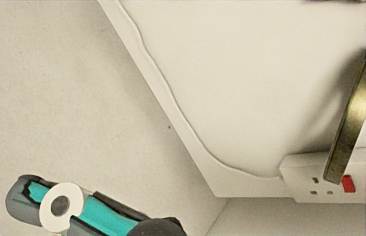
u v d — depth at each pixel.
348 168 0.425
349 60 0.385
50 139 0.489
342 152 0.279
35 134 0.475
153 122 0.632
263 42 0.429
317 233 0.541
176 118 0.596
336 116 0.431
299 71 0.424
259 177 0.551
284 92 0.452
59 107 0.507
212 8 0.441
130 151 0.584
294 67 0.425
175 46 0.508
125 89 0.599
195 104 0.553
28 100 0.476
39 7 0.511
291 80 0.437
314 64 0.409
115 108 0.577
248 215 0.664
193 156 0.629
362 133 0.425
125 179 0.568
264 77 0.456
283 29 0.406
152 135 0.625
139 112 0.613
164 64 0.540
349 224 0.526
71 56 0.535
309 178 0.467
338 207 0.567
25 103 0.473
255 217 0.648
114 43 0.599
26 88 0.477
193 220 0.663
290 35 0.405
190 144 0.615
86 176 0.519
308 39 0.396
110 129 0.563
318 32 0.386
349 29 0.367
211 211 0.703
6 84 0.459
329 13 0.369
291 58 0.420
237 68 0.471
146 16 0.506
